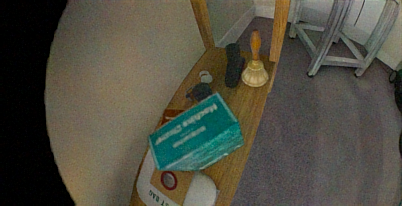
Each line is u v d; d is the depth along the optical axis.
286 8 0.247
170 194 0.179
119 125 0.203
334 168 0.380
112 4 0.094
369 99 0.539
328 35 0.388
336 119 0.496
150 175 0.199
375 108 0.502
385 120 0.449
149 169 0.207
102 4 0.069
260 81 0.357
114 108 0.185
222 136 0.146
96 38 0.095
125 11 0.138
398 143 0.340
